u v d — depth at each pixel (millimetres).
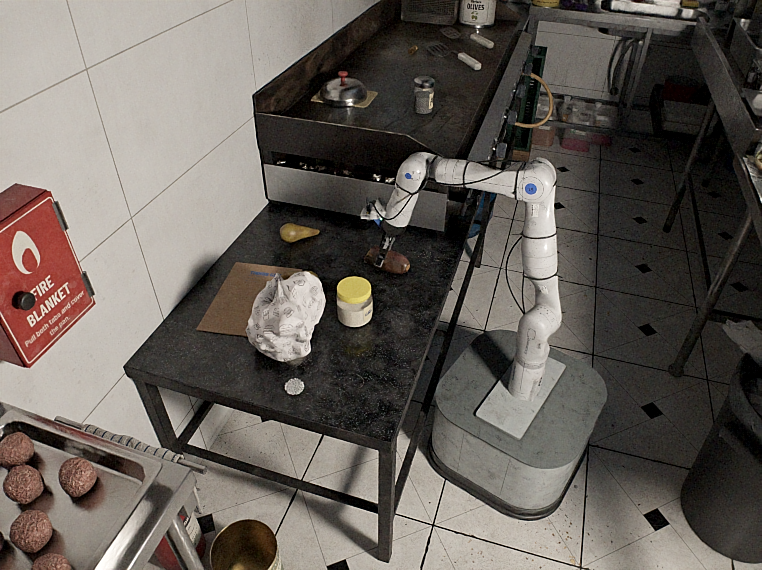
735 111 2016
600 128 3522
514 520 1743
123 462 899
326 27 2161
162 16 1274
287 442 1962
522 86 2347
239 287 1631
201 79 1471
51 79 1022
